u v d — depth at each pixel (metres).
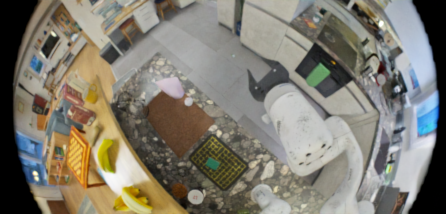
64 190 0.955
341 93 1.221
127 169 0.444
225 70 1.960
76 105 0.379
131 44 2.248
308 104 0.183
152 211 0.385
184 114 0.806
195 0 2.604
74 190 1.084
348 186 0.137
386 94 0.858
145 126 0.782
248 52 2.079
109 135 0.492
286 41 1.386
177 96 0.814
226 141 0.756
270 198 0.464
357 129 1.135
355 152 0.141
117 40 2.253
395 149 0.527
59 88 1.495
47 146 0.593
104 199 1.203
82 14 1.045
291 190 0.642
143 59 2.078
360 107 1.057
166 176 0.679
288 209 0.362
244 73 1.943
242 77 1.919
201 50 2.098
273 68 0.290
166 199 0.411
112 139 0.487
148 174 0.458
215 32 2.248
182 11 2.552
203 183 0.672
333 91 1.316
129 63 2.066
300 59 1.424
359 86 0.970
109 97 1.835
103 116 0.525
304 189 0.637
